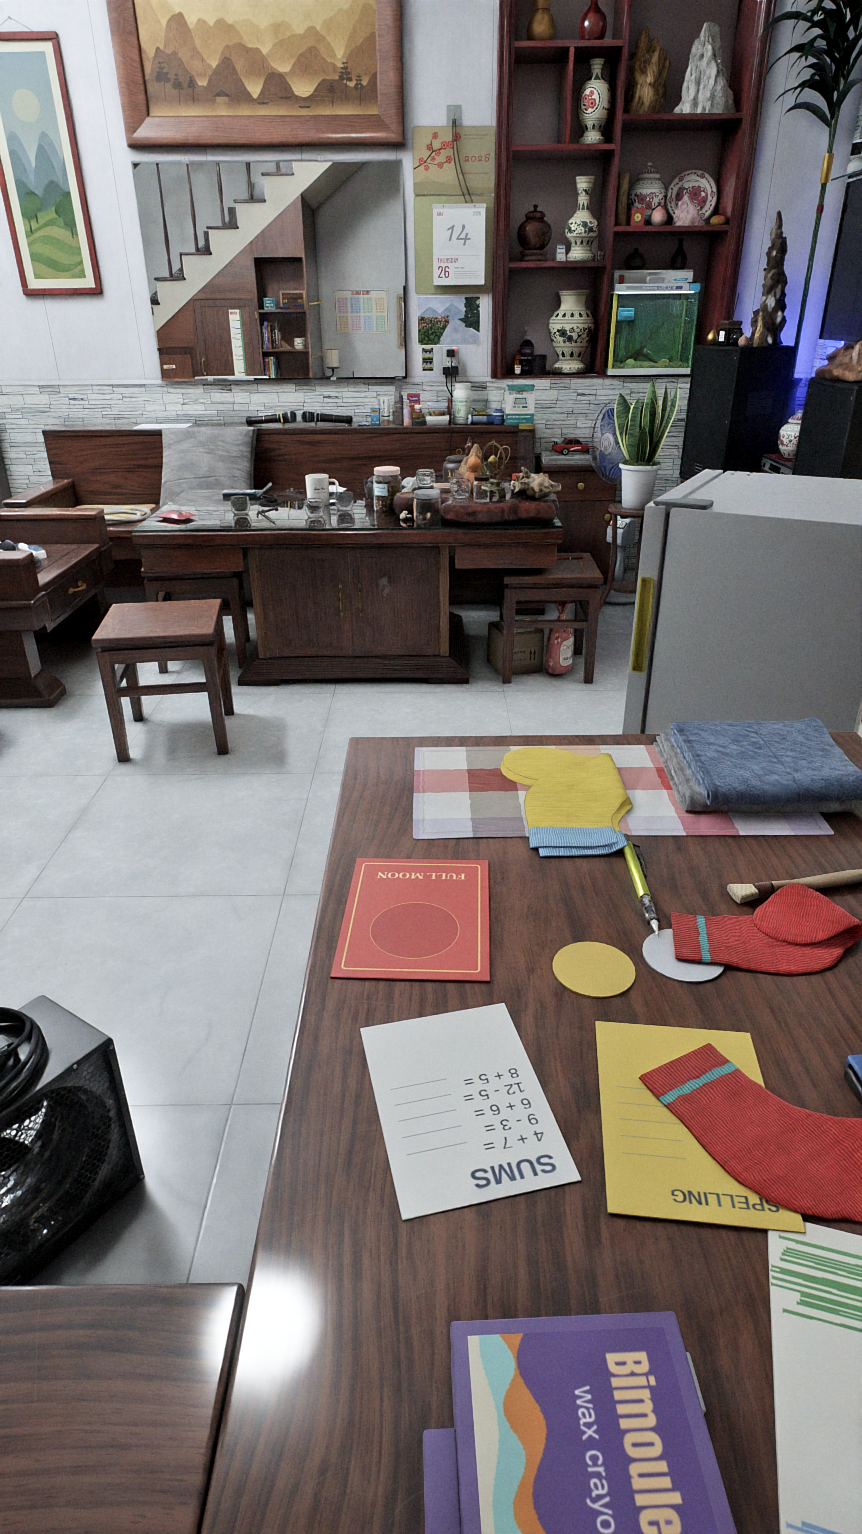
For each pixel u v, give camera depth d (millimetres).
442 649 3155
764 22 3471
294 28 3476
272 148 3665
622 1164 506
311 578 3031
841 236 3587
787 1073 569
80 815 2339
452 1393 399
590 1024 609
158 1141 1417
